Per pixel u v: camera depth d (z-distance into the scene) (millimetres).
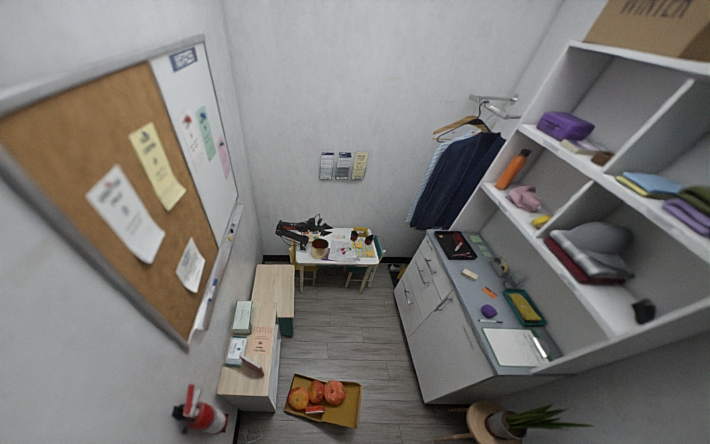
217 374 1272
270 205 2165
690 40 537
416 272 1883
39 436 381
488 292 1336
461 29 1167
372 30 1199
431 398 1620
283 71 1365
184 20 798
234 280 1564
